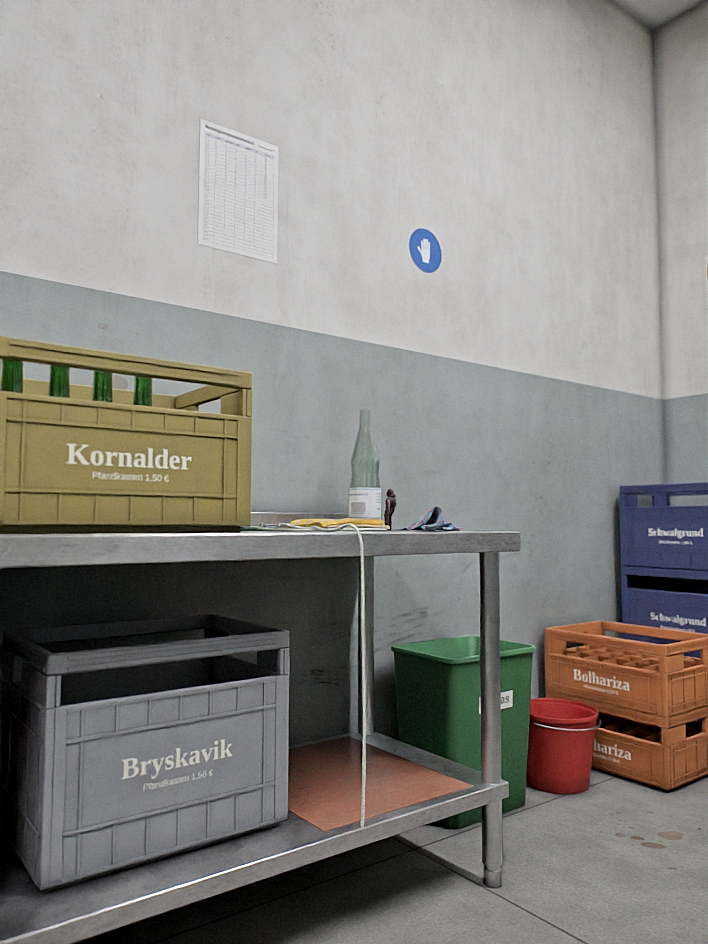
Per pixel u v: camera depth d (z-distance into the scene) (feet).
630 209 8.967
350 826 4.025
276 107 5.881
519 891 4.606
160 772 3.600
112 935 4.099
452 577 6.792
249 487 3.848
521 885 4.682
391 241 6.555
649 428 8.962
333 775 4.825
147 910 3.262
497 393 7.308
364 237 6.367
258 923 4.227
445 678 5.557
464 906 4.423
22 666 4.514
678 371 9.033
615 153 8.832
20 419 3.174
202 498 3.682
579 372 8.155
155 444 3.547
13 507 3.144
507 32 7.708
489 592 4.769
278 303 5.792
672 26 9.305
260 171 5.752
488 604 4.766
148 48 5.239
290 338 5.843
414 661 5.841
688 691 6.540
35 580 4.587
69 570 4.715
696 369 8.849
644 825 5.620
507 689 5.871
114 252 5.007
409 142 6.756
